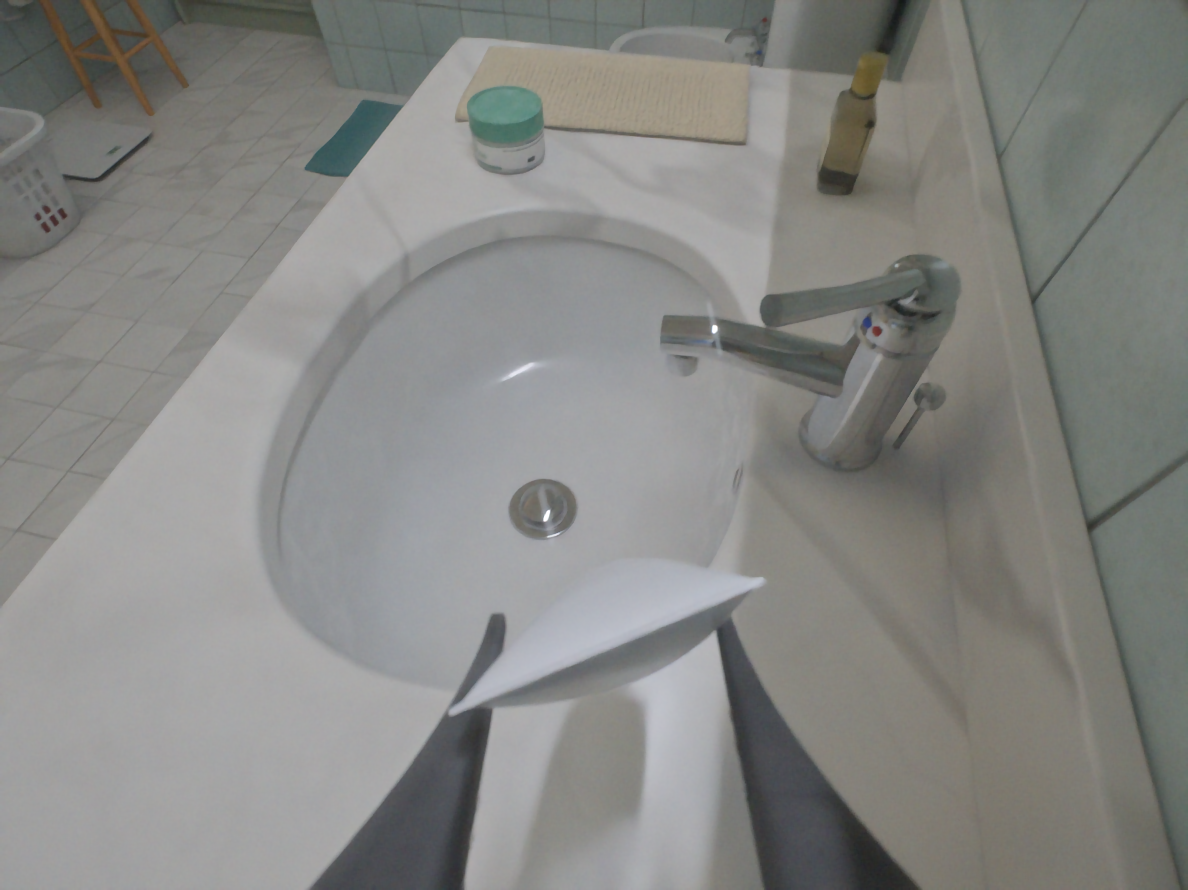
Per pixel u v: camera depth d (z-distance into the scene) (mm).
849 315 496
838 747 317
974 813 301
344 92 2407
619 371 683
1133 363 282
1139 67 320
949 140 512
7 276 1797
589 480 620
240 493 402
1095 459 295
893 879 104
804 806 115
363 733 321
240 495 401
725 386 568
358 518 555
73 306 1728
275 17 2646
